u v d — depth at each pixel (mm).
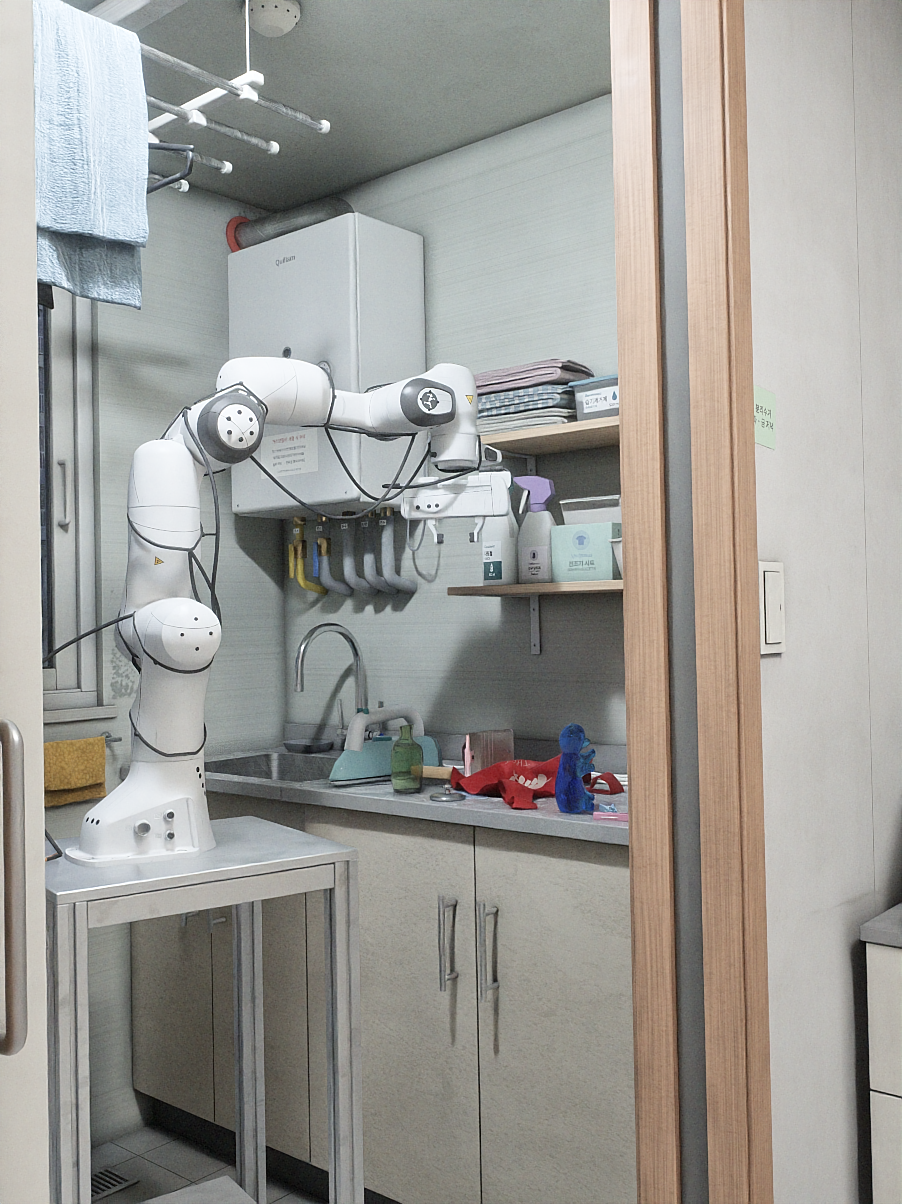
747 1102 1427
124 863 1676
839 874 1670
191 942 2567
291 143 2671
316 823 2305
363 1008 2219
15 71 782
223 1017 2495
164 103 1853
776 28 1583
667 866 1495
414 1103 2134
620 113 1542
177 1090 2600
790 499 1576
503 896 1999
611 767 2427
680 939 1494
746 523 1449
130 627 1774
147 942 2675
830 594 1672
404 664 2830
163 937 2635
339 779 2298
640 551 1521
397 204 2847
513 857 1985
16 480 774
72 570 2677
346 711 2961
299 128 2590
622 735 2426
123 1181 2466
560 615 2529
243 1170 2021
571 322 2511
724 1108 1442
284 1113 2366
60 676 2646
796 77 1630
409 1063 2142
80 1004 1519
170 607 1705
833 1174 1625
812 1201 1570
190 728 1762
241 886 1654
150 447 1765
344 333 2609
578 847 1898
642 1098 1519
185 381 2886
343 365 2611
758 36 1539
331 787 2309
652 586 1510
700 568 1464
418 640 2800
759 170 1530
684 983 1491
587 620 2483
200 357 2924
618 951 1848
